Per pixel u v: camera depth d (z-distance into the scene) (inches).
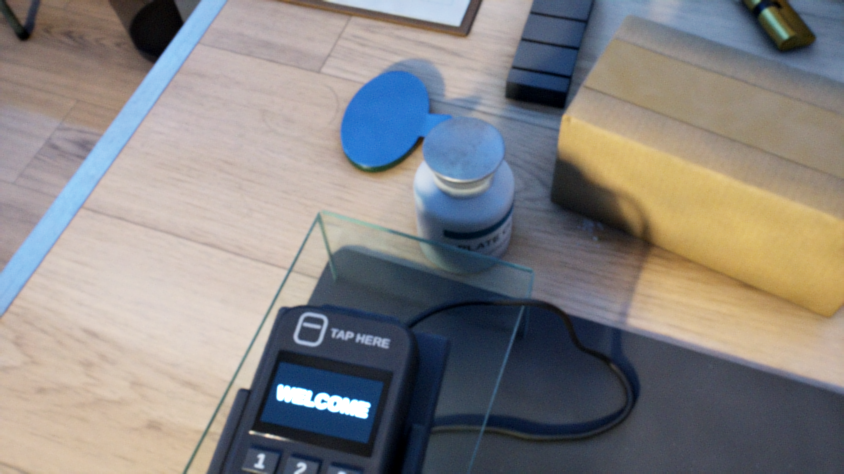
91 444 19.69
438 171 18.69
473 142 19.25
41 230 23.26
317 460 14.11
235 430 15.16
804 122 19.15
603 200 21.39
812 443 18.65
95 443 19.70
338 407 14.58
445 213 19.59
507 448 18.95
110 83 71.21
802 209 17.97
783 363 19.86
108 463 19.41
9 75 72.36
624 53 20.70
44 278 22.37
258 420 14.54
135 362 20.82
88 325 21.48
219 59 26.67
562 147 20.67
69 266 22.54
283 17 27.62
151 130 25.13
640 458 18.66
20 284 22.30
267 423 14.50
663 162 19.07
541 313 20.82
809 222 18.11
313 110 25.23
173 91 25.99
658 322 20.63
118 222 23.27
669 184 19.50
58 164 66.47
